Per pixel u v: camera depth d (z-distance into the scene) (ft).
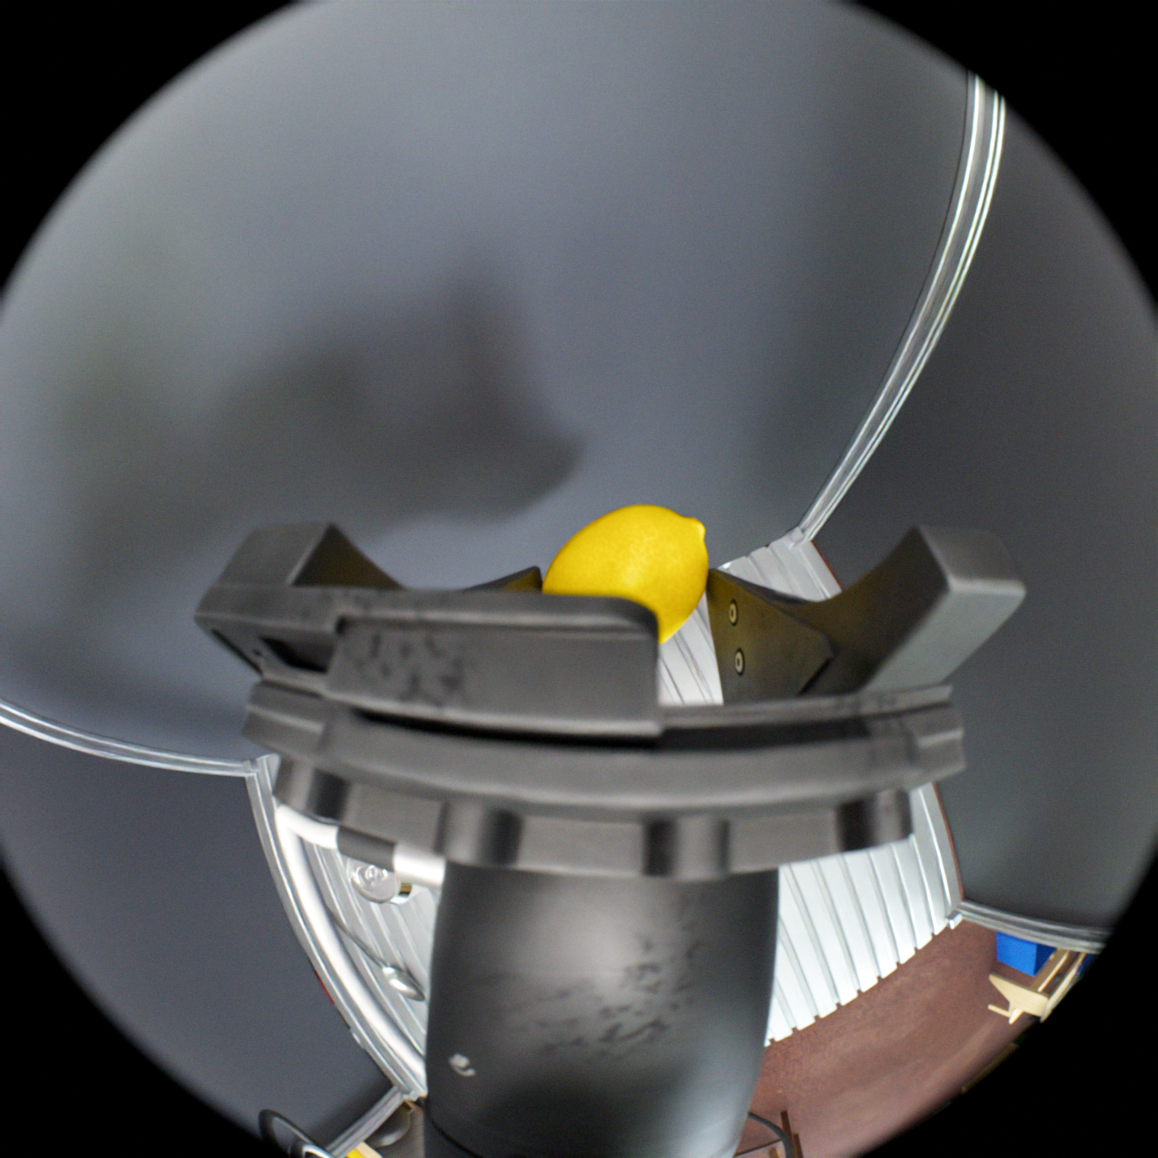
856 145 0.200
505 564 0.841
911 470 0.826
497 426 0.518
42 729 0.312
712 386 0.599
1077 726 0.350
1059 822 0.336
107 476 0.236
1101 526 0.266
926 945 1.843
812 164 0.245
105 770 0.569
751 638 0.325
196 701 0.743
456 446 0.518
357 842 0.192
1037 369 0.314
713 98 0.171
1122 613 0.222
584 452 0.635
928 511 0.817
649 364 0.516
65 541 0.226
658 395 0.578
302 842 0.210
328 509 0.503
